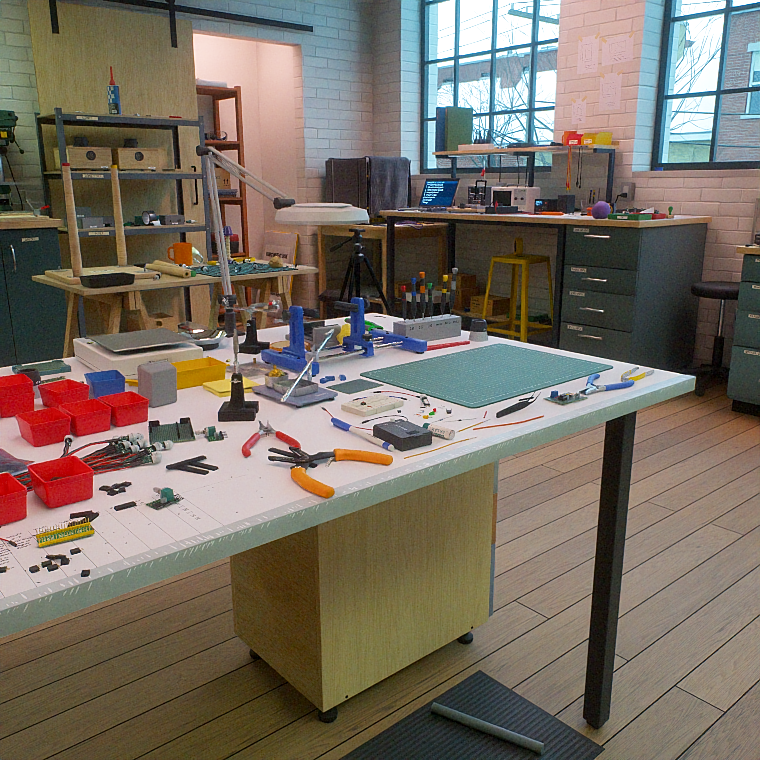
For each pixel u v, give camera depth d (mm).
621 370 1381
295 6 5508
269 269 3082
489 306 5094
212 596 2021
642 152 4515
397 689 1648
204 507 805
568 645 1802
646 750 1468
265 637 1637
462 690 1638
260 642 1660
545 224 4184
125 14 4677
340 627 1480
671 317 4077
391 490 883
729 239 4108
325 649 1465
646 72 4380
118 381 1207
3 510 760
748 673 1697
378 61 6001
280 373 1233
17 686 1662
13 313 4011
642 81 4371
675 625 1881
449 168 5893
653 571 2142
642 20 4272
